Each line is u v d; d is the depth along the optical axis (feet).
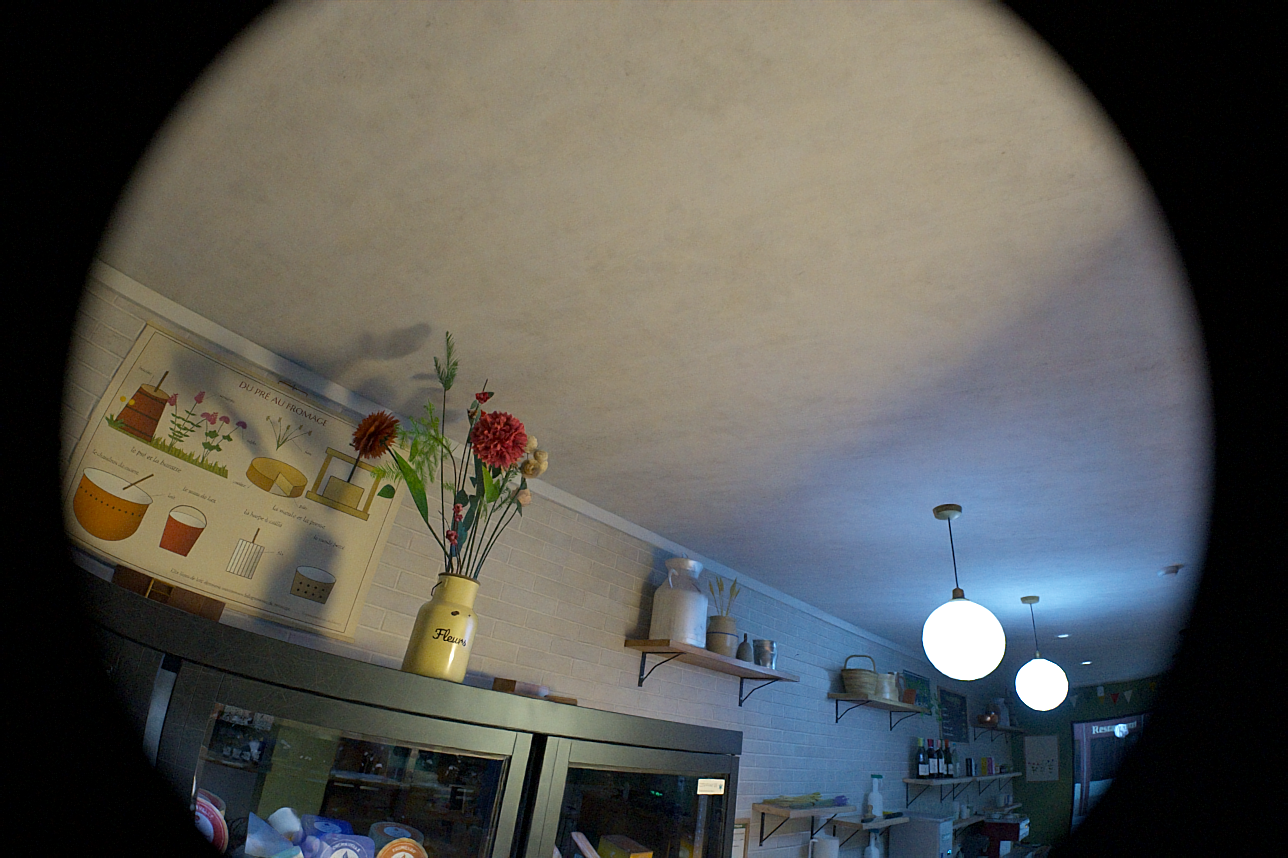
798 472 5.423
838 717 10.019
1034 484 4.918
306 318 4.244
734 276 3.255
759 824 7.646
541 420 5.234
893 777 11.012
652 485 6.247
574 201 2.930
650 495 6.524
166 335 4.146
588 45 2.158
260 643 2.207
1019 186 2.373
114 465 3.624
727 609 8.545
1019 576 7.318
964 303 3.122
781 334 3.653
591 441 5.477
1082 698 17.327
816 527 6.667
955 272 2.931
